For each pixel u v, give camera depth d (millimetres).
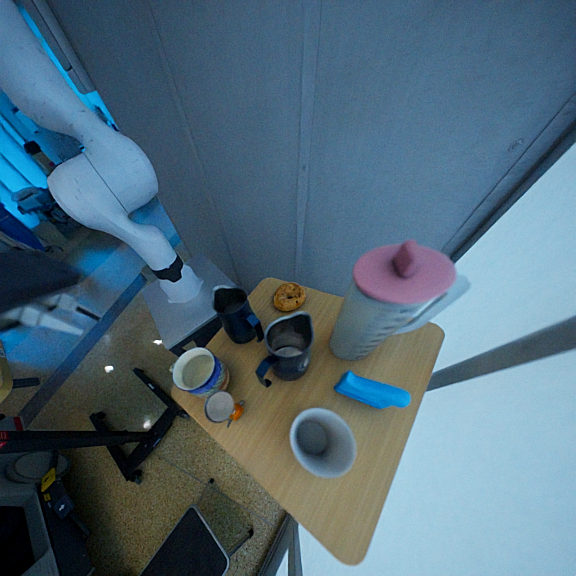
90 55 656
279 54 415
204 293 653
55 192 341
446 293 193
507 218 360
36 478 897
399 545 210
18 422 1110
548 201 275
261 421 295
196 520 674
